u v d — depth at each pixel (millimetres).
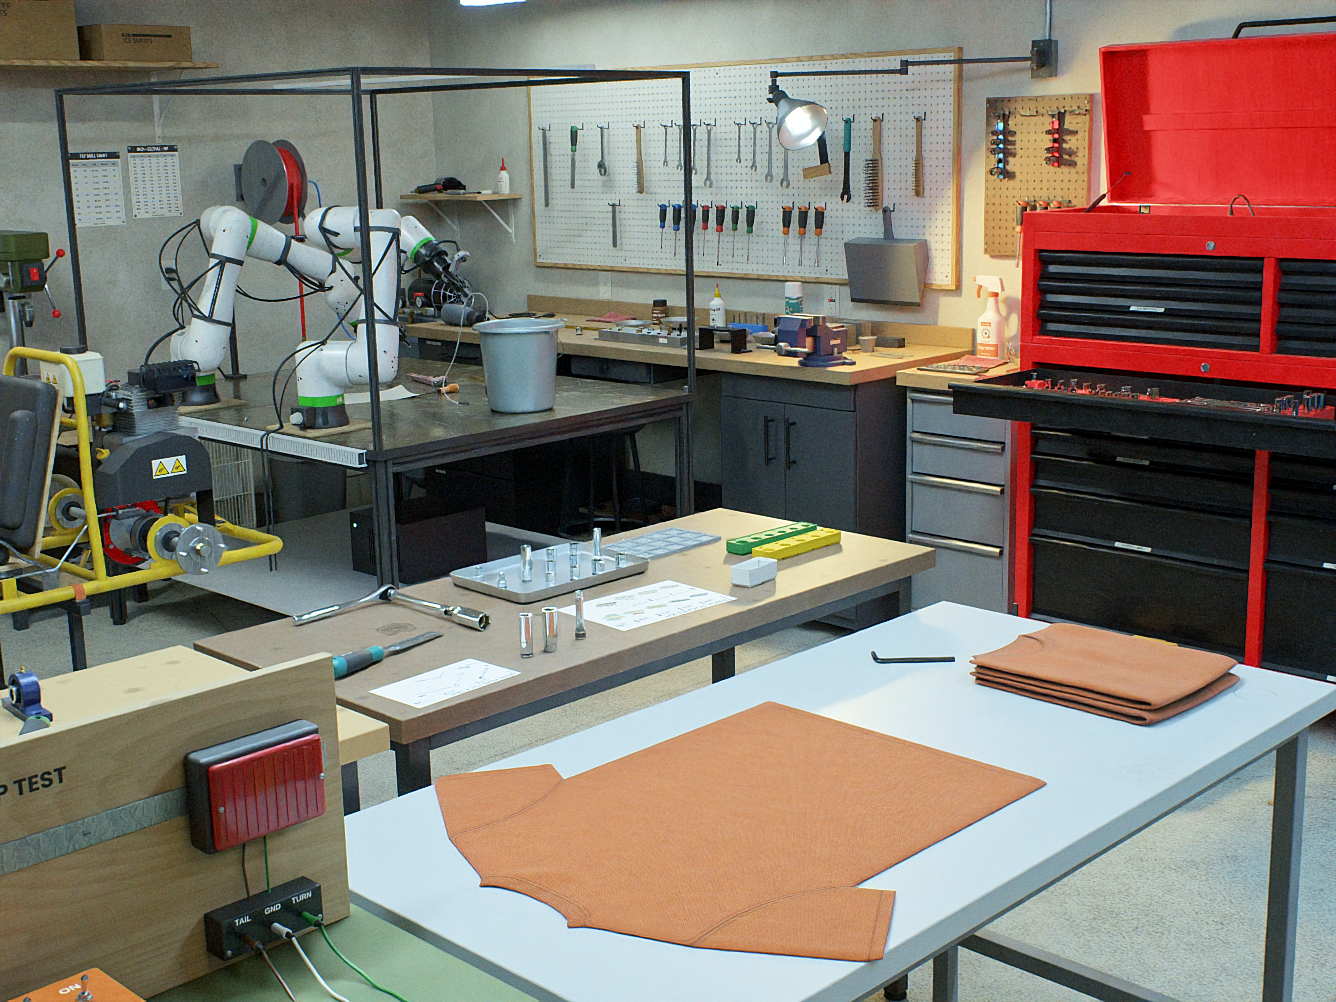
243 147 6846
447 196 7128
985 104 5477
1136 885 3709
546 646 2512
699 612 2700
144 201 6565
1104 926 3524
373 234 4908
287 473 6872
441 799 2210
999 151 5406
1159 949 3420
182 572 4070
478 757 4569
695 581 2887
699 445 6667
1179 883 3714
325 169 7138
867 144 5808
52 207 6307
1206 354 4494
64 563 4111
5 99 6127
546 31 6889
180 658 2524
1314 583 4414
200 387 5434
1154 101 4992
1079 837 2056
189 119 6659
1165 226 4515
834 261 5997
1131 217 4582
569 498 6742
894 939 1808
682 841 2060
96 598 6268
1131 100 5043
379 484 4655
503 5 7048
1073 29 5209
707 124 6254
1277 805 2616
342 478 7012
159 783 1696
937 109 5581
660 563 3014
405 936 1841
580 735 2444
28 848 1600
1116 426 4272
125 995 1557
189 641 5698
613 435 6085
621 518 6453
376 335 4877
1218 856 3846
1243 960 3368
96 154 6400
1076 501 4884
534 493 6603
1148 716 2419
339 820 1864
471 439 4857
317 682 1818
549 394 5220
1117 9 5094
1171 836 3959
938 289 5730
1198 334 4546
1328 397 4282
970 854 2014
